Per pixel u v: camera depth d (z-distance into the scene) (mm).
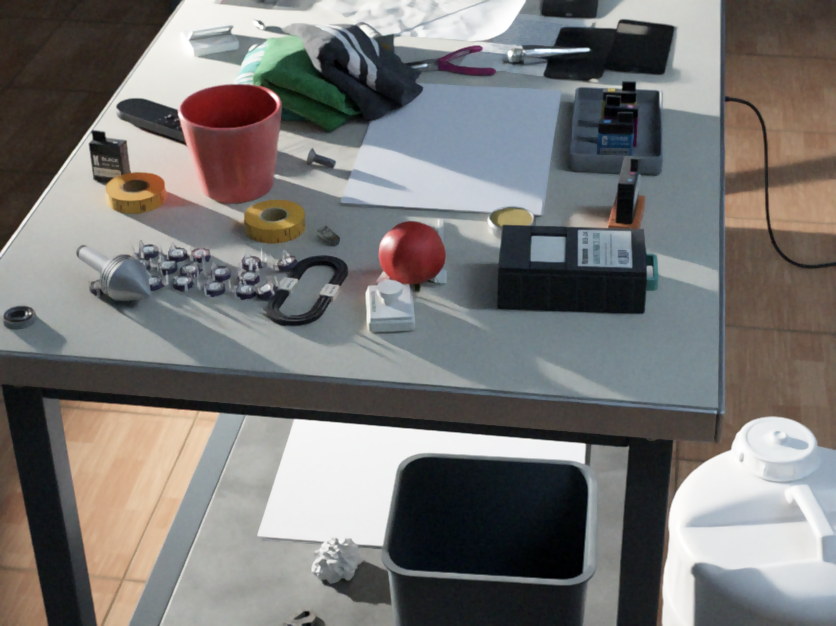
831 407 2713
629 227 1614
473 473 1888
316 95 1808
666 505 1500
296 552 2106
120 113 1857
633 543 1530
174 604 2029
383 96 1851
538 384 1421
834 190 3334
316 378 1436
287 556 2100
